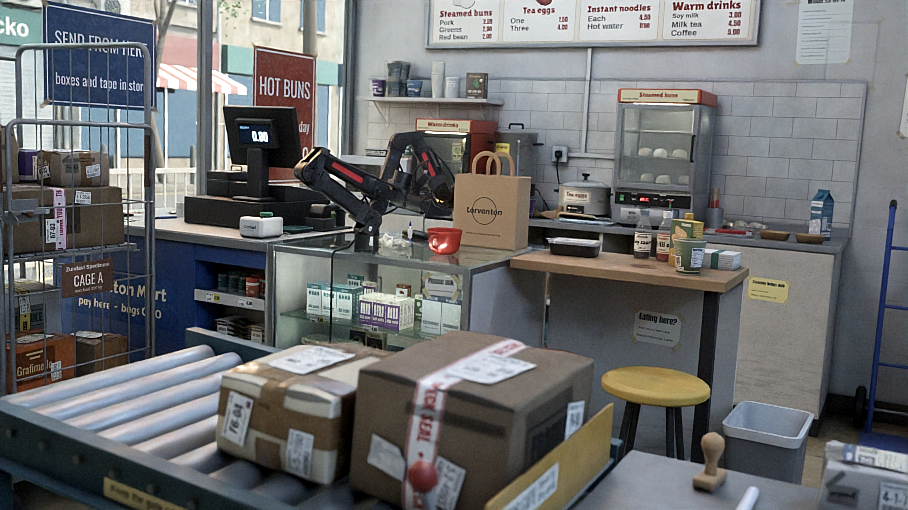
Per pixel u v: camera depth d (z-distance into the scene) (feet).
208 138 14.271
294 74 16.179
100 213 9.555
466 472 3.270
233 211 10.716
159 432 4.130
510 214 9.735
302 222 11.146
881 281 13.531
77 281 9.053
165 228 10.408
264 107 10.617
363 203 9.196
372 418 3.465
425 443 3.331
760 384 12.900
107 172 9.794
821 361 12.467
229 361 5.225
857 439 12.812
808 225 13.937
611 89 15.251
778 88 13.953
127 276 10.750
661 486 3.988
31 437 3.976
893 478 3.483
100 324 11.070
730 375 9.344
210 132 14.298
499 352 3.860
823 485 3.646
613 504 3.765
